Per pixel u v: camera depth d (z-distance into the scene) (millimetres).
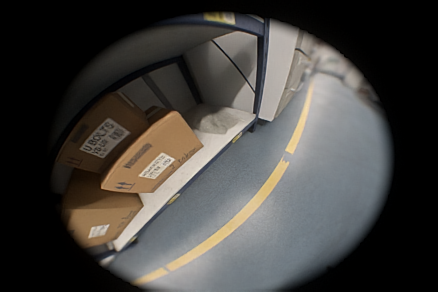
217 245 255
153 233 312
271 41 89
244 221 296
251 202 331
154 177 256
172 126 196
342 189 226
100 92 140
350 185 214
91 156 106
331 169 292
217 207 349
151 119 202
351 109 426
